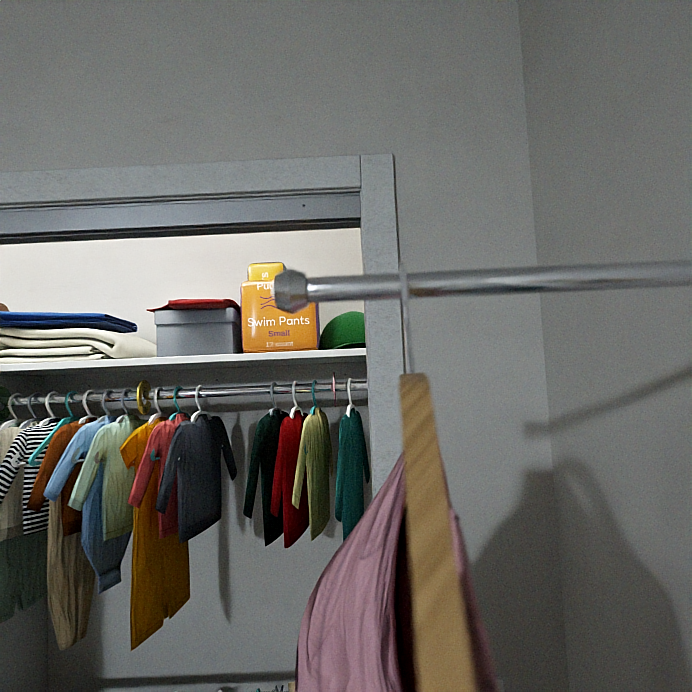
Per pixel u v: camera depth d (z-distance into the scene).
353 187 0.906
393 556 0.336
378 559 0.336
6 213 0.925
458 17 0.935
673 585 0.547
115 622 1.585
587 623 0.761
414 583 0.136
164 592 1.290
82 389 1.624
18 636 1.450
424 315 0.893
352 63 0.931
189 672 1.570
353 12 0.938
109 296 1.665
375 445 0.865
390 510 0.344
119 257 1.675
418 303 0.895
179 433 1.202
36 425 1.277
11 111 0.932
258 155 0.919
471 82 0.925
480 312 0.892
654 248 0.554
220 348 1.313
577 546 0.784
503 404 0.879
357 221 0.958
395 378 0.873
